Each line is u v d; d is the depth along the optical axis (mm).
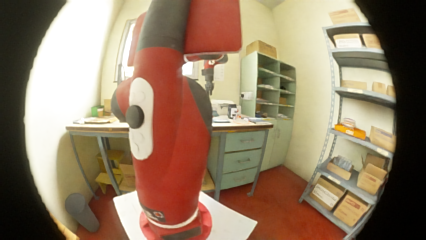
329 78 808
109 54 931
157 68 124
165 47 124
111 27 795
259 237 524
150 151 134
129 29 976
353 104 524
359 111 447
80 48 422
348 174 379
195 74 1342
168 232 145
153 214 141
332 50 457
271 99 1399
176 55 139
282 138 1402
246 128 801
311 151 1116
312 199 667
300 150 1304
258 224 662
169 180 145
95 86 869
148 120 129
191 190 164
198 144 173
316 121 1068
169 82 136
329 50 485
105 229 333
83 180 535
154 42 116
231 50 147
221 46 147
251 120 909
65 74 335
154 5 101
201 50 156
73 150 495
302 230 435
